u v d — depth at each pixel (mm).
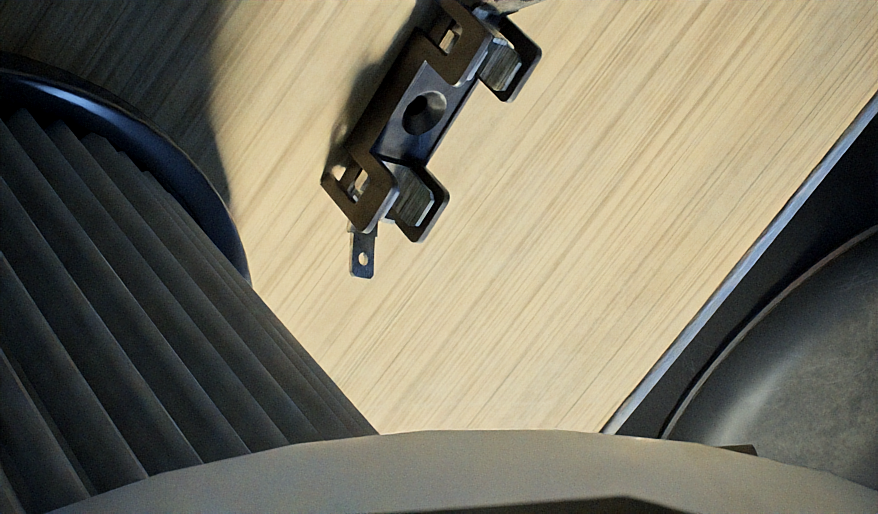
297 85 243
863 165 1246
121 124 216
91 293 180
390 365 298
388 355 295
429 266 286
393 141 254
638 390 349
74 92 209
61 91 208
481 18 247
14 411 155
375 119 252
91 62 221
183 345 177
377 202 249
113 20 218
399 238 277
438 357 304
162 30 224
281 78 241
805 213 1213
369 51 247
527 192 288
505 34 251
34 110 208
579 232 303
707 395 1192
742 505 63
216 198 234
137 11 220
